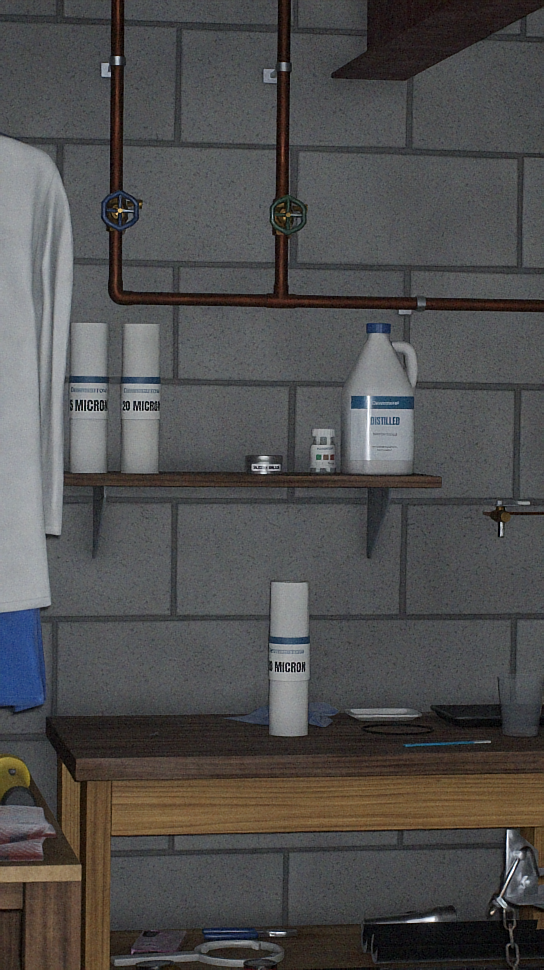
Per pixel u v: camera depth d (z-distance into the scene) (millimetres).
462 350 4288
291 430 4242
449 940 4015
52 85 4141
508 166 4291
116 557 4191
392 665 4287
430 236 4270
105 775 3694
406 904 4306
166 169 4182
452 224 4276
